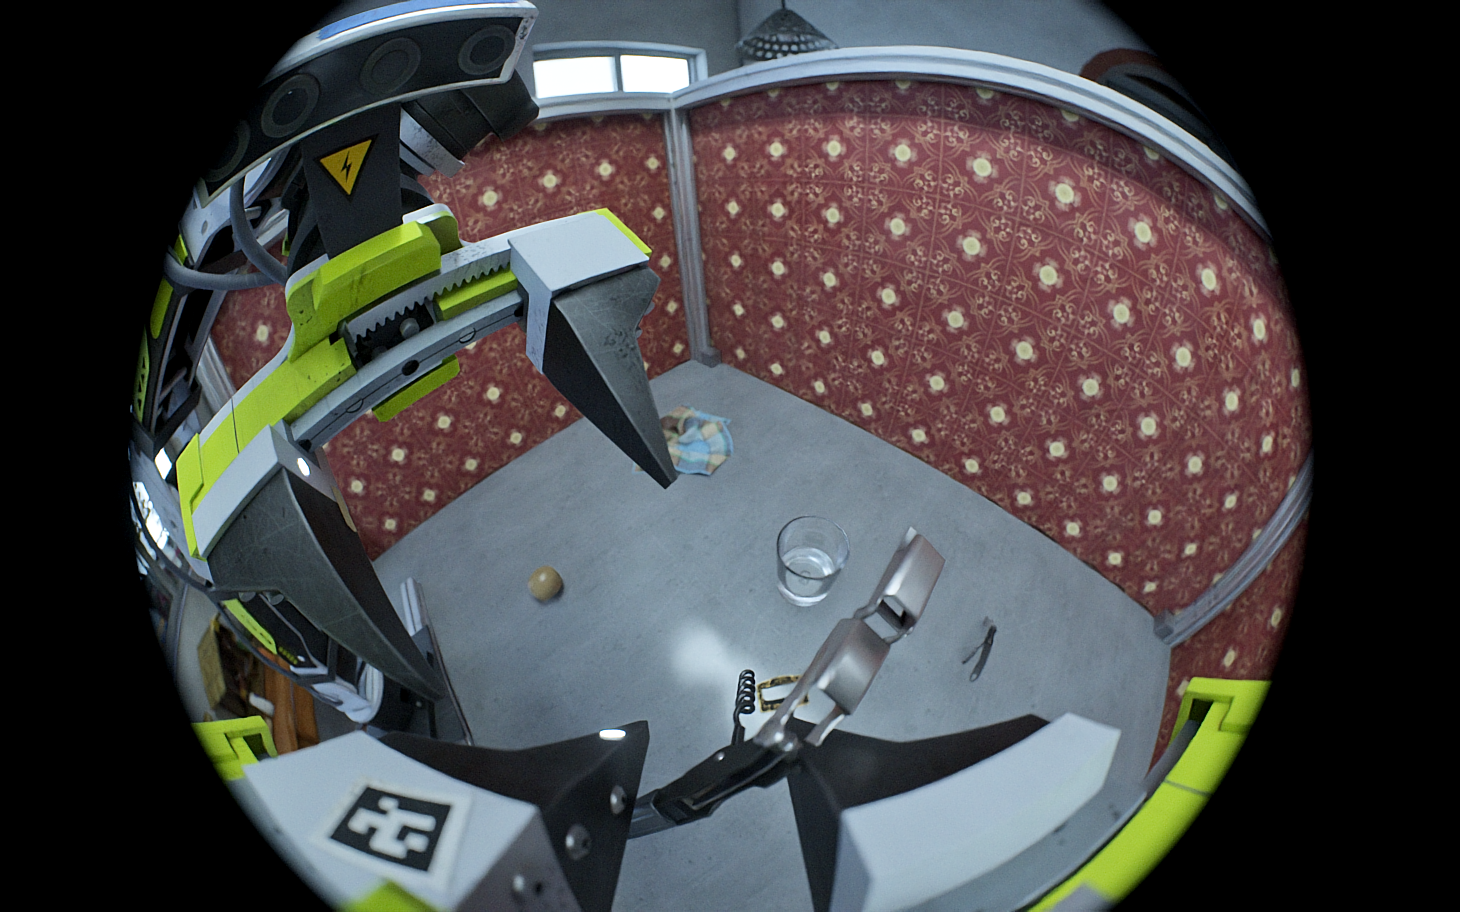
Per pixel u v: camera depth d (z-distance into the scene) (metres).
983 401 0.437
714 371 0.840
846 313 0.545
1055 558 0.396
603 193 0.517
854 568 0.448
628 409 0.091
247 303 0.134
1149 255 0.140
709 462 0.593
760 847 0.212
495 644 0.385
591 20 0.685
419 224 0.054
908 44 0.675
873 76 0.249
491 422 0.591
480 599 0.434
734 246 0.634
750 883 0.179
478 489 0.605
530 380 0.613
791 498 0.545
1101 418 0.290
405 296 0.061
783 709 0.056
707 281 0.748
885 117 0.295
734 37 1.101
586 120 0.406
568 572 0.471
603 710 0.332
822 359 0.645
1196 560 0.172
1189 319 0.123
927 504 0.511
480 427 0.579
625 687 0.353
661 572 0.467
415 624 0.369
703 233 0.667
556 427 0.706
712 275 0.723
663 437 0.096
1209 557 0.145
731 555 0.480
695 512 0.539
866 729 0.296
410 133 0.052
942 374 0.474
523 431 0.650
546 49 0.727
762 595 0.433
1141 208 0.117
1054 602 0.347
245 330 0.147
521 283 0.087
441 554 0.492
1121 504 0.293
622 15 0.733
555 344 0.093
